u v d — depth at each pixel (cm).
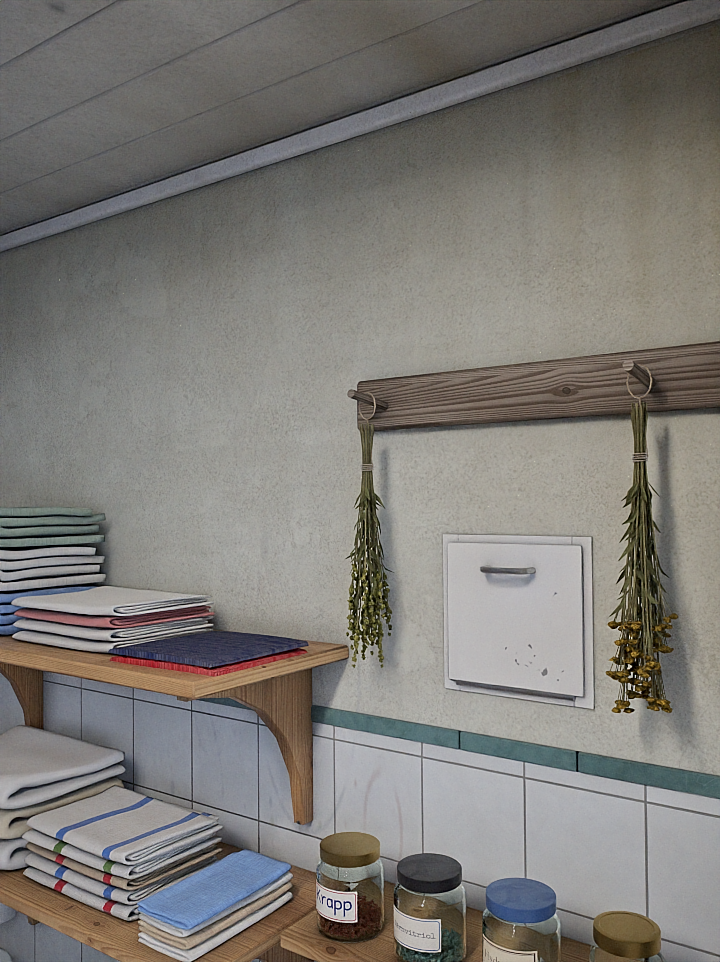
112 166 137.3
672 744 93.7
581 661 98.9
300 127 124.2
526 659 103.0
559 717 101.5
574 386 98.6
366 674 118.4
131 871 111.0
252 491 131.6
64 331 160.9
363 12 94.6
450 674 109.2
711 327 91.8
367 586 112.7
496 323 107.1
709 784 90.9
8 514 132.2
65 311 160.8
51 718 162.0
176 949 100.5
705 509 91.9
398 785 115.0
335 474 122.0
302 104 116.4
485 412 105.4
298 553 126.0
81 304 157.8
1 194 149.5
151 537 145.5
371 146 118.9
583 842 99.6
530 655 102.6
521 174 105.2
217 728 135.6
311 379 124.8
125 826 119.5
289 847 126.4
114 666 105.8
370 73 108.1
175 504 142.0
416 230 114.3
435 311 112.4
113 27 97.2
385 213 117.3
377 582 110.0
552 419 102.5
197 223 139.6
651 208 95.7
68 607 118.1
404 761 114.5
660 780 94.0
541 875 102.7
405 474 114.9
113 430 151.9
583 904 99.5
